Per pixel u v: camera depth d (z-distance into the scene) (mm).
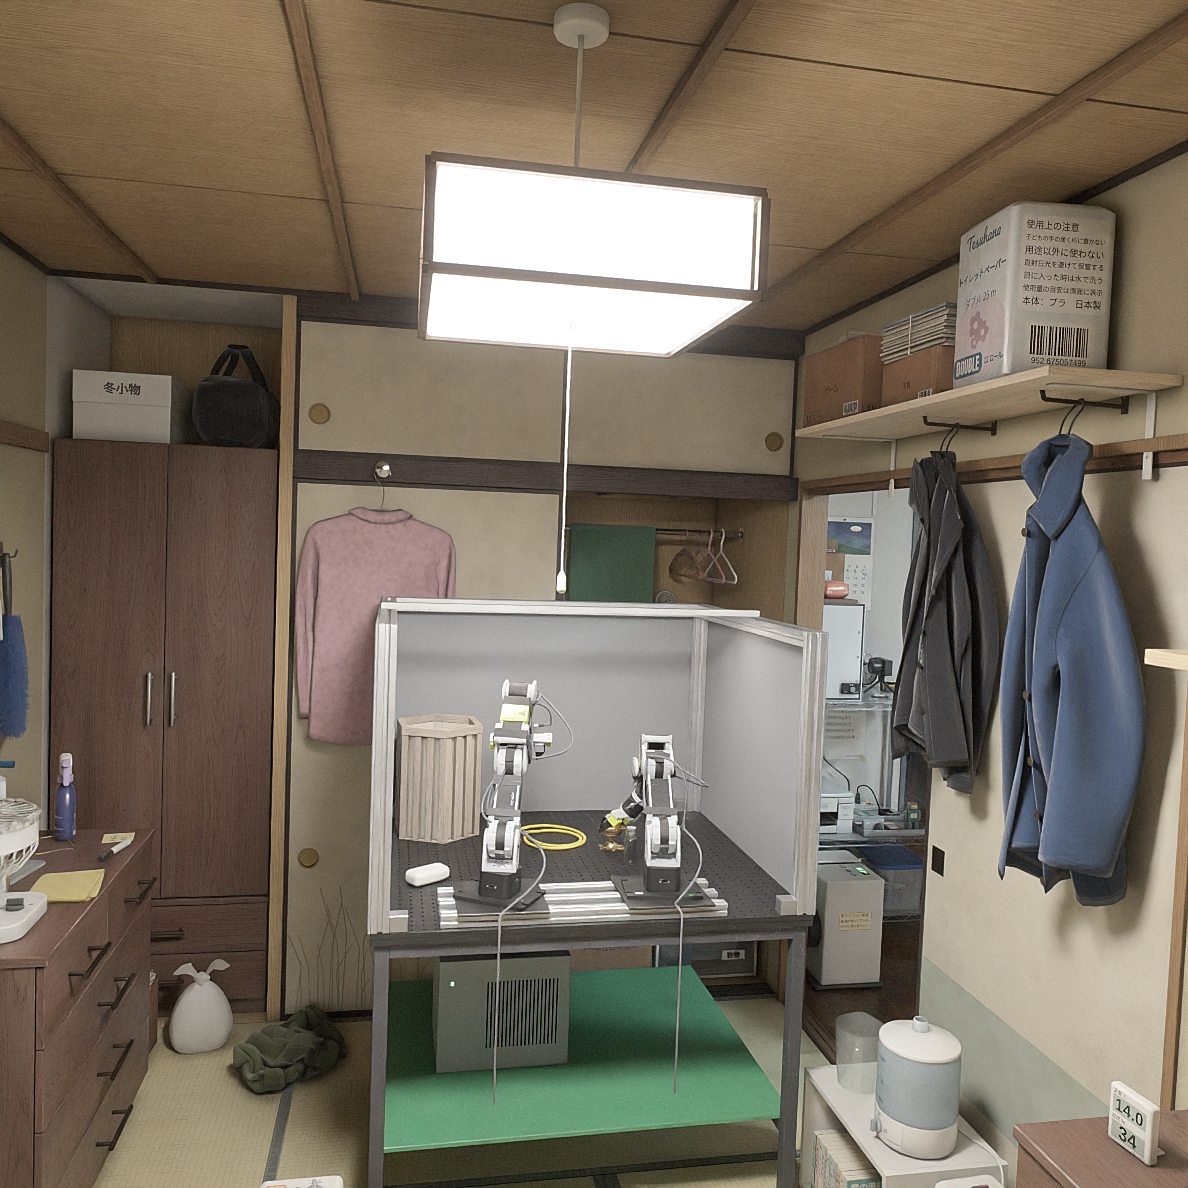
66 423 3110
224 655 3099
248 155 1953
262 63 1558
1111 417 1894
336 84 1622
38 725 2943
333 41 1480
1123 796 1747
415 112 1719
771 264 2569
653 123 1728
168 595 3058
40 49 1539
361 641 3065
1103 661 1780
